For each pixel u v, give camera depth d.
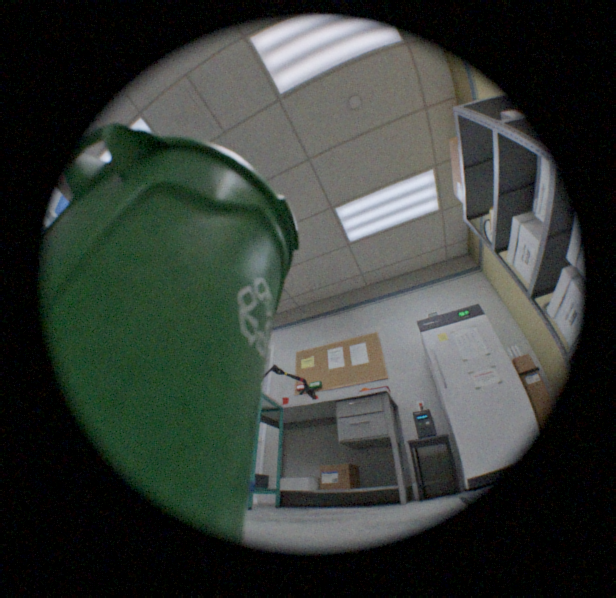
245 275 0.406
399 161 2.387
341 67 1.794
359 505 1.796
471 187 1.670
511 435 1.375
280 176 2.502
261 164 2.406
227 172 0.479
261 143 2.256
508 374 1.636
